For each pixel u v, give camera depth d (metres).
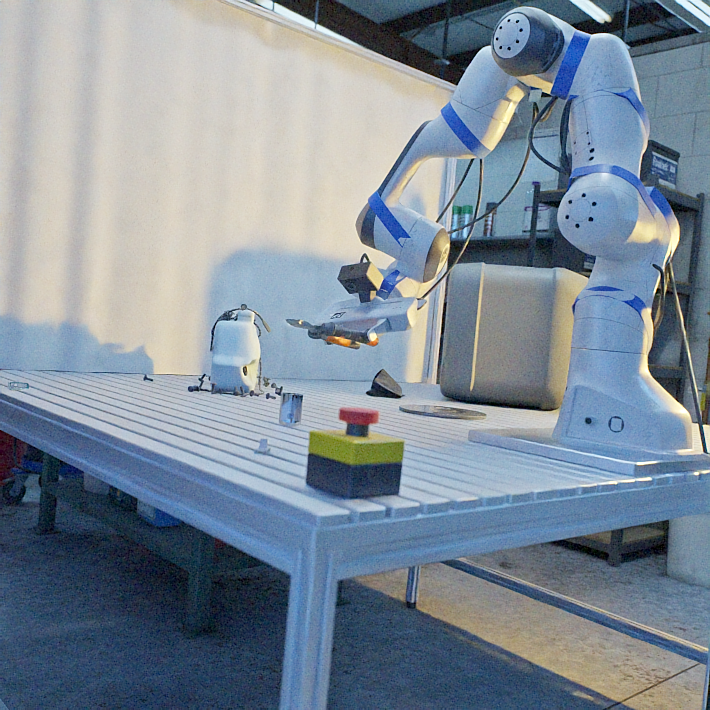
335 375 2.368
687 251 3.621
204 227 2.043
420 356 2.607
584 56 1.194
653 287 1.172
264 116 2.137
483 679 2.099
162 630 2.233
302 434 1.128
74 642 2.102
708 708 1.066
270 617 2.404
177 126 1.967
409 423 1.387
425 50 9.763
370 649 2.230
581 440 1.130
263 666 2.059
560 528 0.917
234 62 2.051
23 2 1.709
